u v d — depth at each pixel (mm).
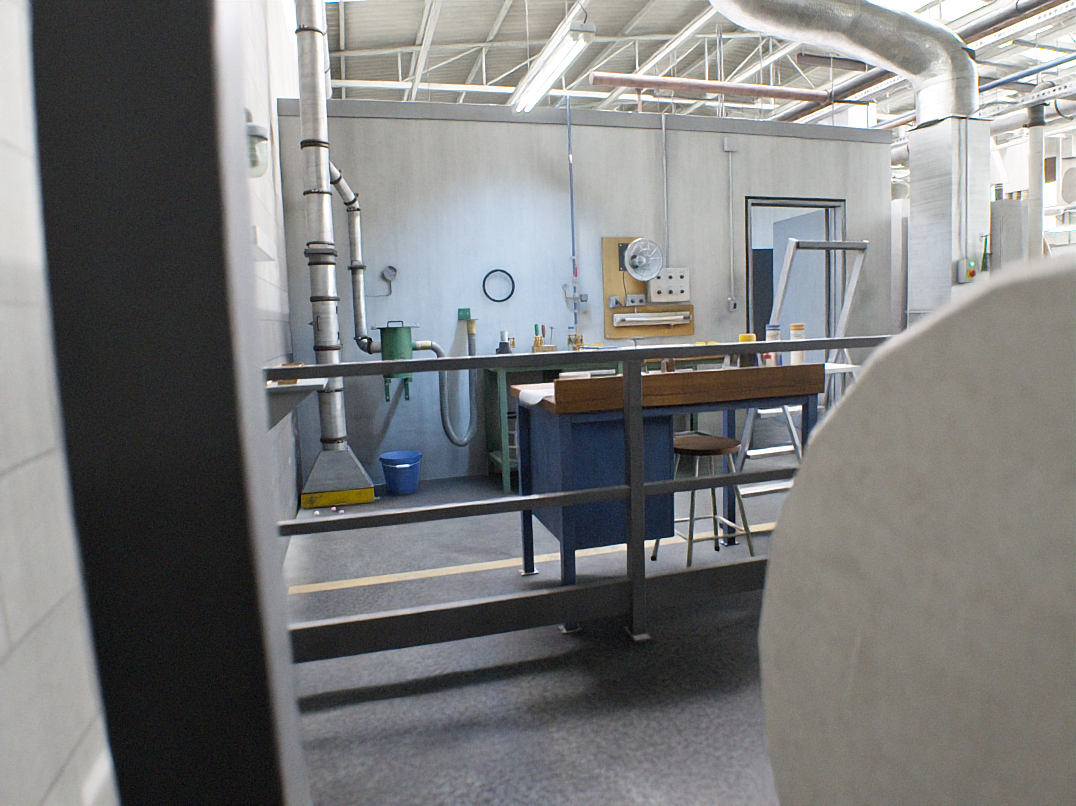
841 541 616
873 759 587
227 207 438
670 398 2448
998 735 460
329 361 4245
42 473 845
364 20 9785
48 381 881
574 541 2427
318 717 1955
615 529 2562
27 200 843
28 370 825
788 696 709
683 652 2272
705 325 5462
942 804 510
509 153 4895
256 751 476
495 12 10267
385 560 3287
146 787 457
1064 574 409
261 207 3344
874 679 583
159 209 425
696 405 2507
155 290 429
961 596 489
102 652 441
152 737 455
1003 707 455
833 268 5839
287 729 522
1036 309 417
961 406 479
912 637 538
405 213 4740
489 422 4967
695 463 2871
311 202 4128
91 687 933
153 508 442
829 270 6492
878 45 5143
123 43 409
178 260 431
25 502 793
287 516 3606
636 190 5187
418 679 2161
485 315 4968
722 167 5365
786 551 701
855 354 5894
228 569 459
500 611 2247
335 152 4571
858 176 5724
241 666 467
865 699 595
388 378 4471
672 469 2602
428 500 4383
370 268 4713
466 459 5038
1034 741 432
